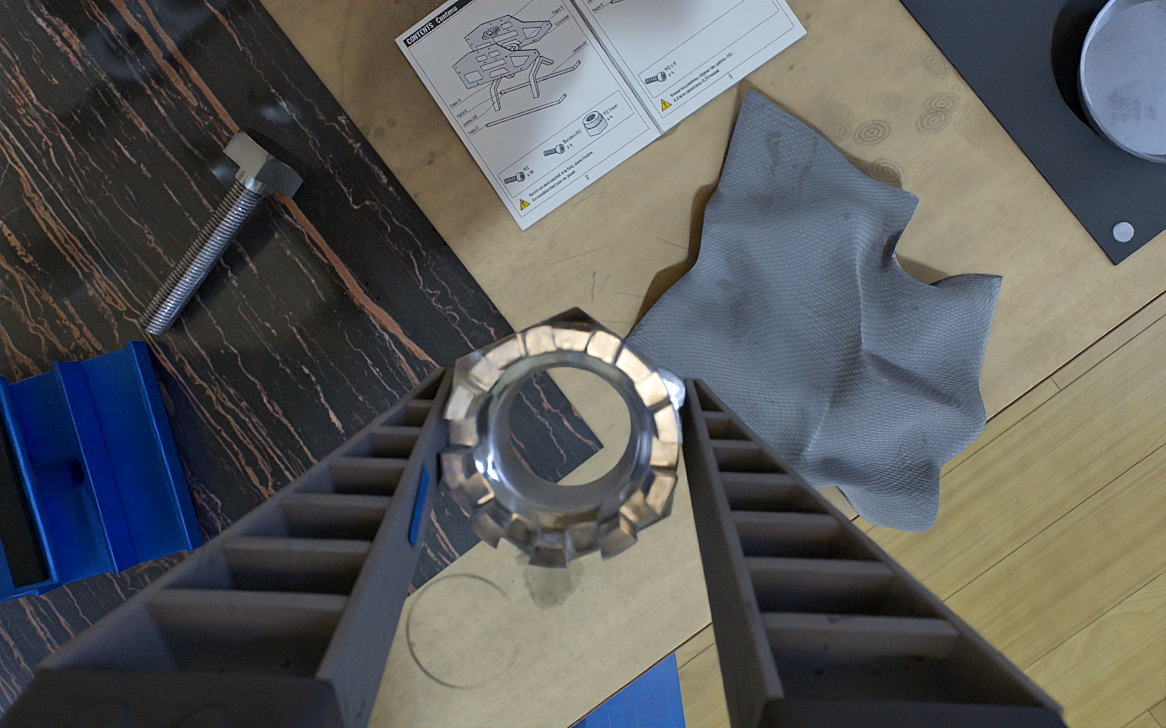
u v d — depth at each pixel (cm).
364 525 9.7
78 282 42.3
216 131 41.5
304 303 41.2
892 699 8.5
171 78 41.6
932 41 38.3
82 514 42.1
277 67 41.1
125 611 7.6
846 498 38.8
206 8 41.4
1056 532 120.4
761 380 36.8
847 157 38.8
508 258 40.4
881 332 37.5
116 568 40.1
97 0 41.9
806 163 38.0
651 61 39.2
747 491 10.4
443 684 41.1
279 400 41.5
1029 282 38.1
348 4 40.8
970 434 37.5
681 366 39.3
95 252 42.2
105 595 42.6
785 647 8.0
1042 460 120.4
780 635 7.9
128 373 41.7
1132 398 119.1
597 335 12.3
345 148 40.9
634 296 39.8
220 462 41.8
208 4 41.4
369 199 40.8
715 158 39.3
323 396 41.2
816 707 6.9
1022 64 37.8
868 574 8.7
